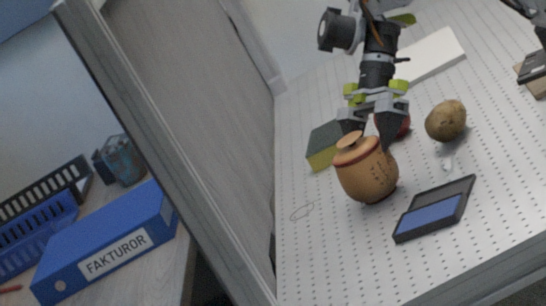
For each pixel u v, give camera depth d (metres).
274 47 3.327
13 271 2.834
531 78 2.216
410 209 2.001
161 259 2.397
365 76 2.097
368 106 2.108
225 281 1.697
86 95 3.318
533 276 1.754
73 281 2.481
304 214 2.238
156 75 1.951
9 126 3.324
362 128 2.161
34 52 3.255
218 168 2.098
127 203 2.630
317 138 2.455
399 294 1.766
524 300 3.192
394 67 2.109
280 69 3.100
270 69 3.094
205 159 2.000
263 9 3.284
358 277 1.886
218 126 2.236
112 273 2.479
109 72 1.579
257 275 1.726
